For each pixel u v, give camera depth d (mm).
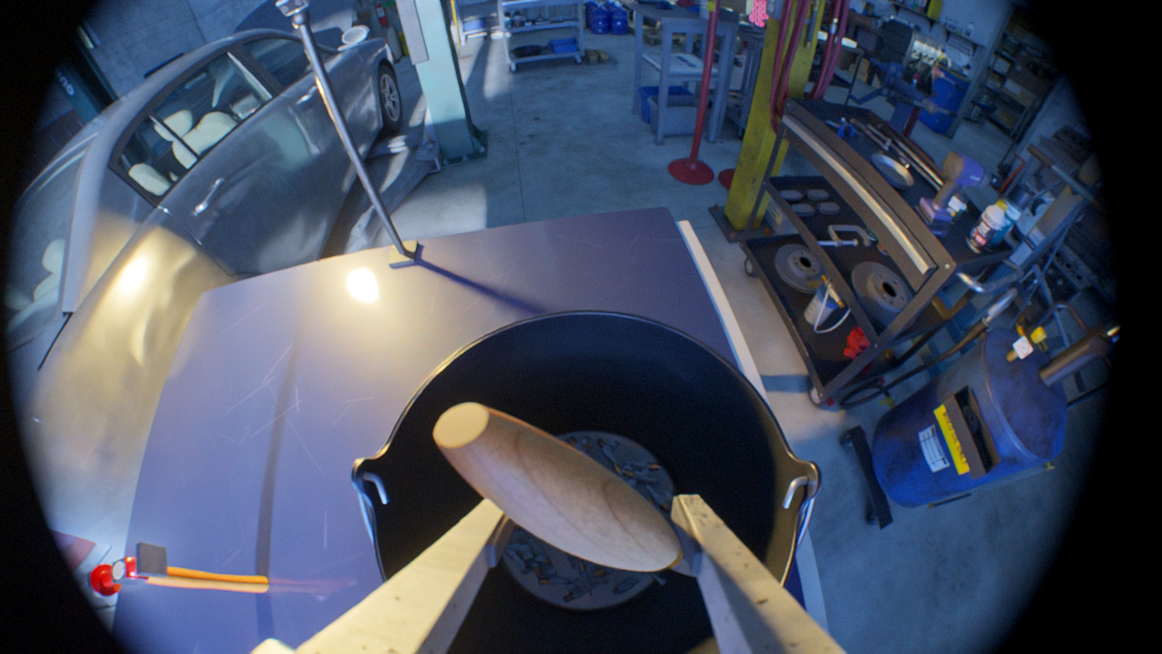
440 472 332
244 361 590
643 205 1944
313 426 505
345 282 695
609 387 404
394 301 652
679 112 2243
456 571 60
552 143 2423
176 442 470
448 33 1762
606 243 699
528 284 651
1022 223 1553
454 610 53
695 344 305
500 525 84
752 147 1419
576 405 439
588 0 4828
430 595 51
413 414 294
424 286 668
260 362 586
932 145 2609
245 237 1016
